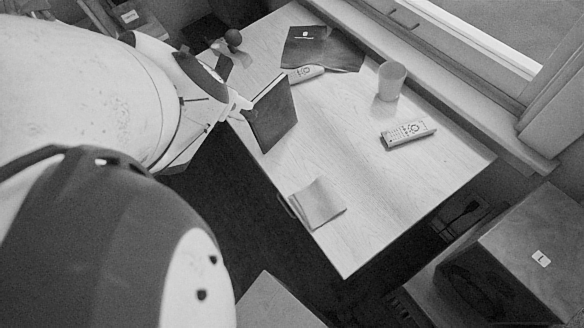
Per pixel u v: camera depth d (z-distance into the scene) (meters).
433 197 0.779
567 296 0.497
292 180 0.860
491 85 0.824
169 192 0.118
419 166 0.825
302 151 0.902
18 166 0.093
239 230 1.586
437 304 0.766
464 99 0.836
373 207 0.789
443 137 0.857
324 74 1.038
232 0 1.420
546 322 0.519
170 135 0.237
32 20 0.148
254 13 1.543
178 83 0.413
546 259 0.526
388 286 1.358
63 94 0.130
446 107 0.912
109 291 0.073
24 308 0.067
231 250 1.541
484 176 0.967
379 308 1.322
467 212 1.092
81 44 0.156
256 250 1.523
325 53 1.082
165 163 0.424
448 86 0.864
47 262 0.074
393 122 0.905
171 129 0.234
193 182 1.769
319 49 1.097
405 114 0.913
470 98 0.834
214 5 1.561
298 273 1.440
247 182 1.718
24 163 0.094
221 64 0.595
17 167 0.092
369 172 0.838
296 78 1.017
